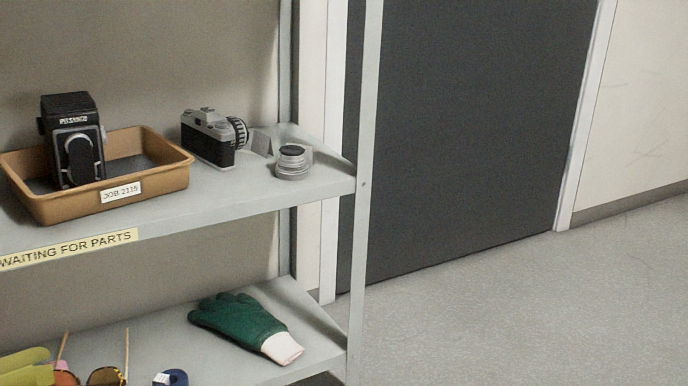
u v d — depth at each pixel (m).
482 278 1.863
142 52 1.227
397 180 1.700
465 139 1.768
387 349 1.570
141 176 1.049
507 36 1.699
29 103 1.162
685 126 2.258
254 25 1.319
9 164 1.095
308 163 1.216
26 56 1.130
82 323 1.383
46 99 1.044
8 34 1.103
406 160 1.689
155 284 1.436
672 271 1.937
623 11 1.865
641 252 2.029
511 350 1.585
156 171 1.056
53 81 1.168
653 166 2.254
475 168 1.831
